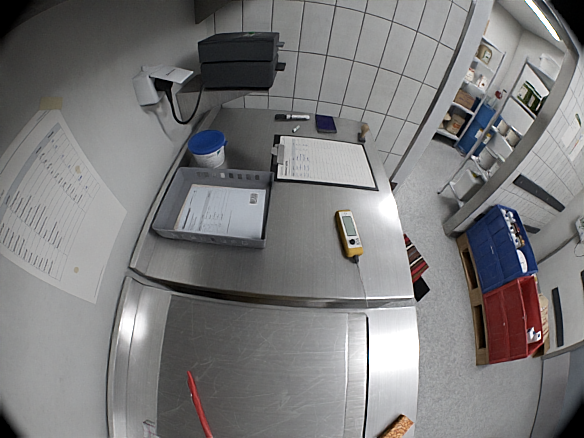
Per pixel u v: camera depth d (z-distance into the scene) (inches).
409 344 14.70
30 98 3.14
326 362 10.76
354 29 19.53
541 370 28.13
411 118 30.61
